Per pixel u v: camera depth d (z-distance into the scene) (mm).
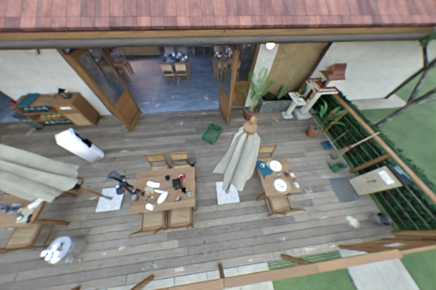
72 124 4302
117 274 2489
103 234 2819
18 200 2461
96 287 2391
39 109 3755
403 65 4408
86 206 3104
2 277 2433
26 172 1603
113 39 2086
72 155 3815
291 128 4561
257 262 2627
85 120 4149
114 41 2088
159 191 2414
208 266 2579
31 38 2024
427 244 2105
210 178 3536
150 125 4494
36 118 4027
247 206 3181
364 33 2499
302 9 2289
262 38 2287
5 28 1885
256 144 1449
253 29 2250
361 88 5026
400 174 2658
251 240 2819
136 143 4087
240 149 1369
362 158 3659
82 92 3908
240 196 3303
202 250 2710
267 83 3991
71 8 1990
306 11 2289
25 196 1817
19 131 4236
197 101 5218
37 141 4047
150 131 4354
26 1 1956
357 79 4662
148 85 5716
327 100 4535
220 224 2966
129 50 6876
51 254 2281
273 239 2838
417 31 2578
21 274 2460
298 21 2246
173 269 2544
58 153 3840
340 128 4162
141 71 6305
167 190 2619
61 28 1954
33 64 3199
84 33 2046
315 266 1822
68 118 4006
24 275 2454
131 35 2131
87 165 3659
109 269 2524
